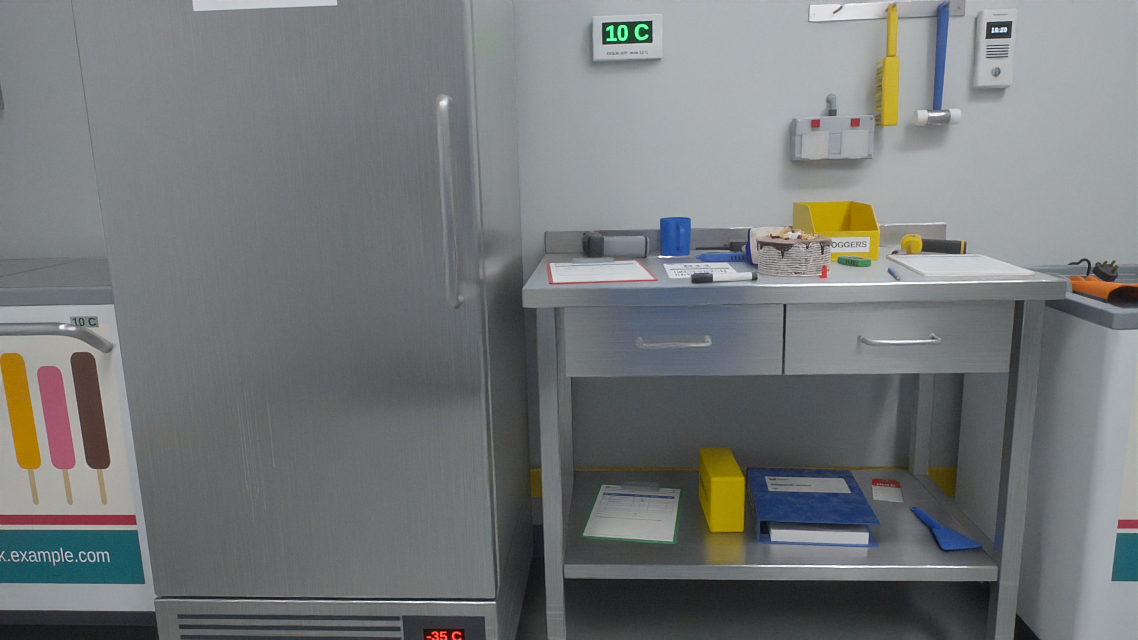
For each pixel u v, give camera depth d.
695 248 2.163
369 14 1.412
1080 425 1.604
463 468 1.574
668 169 2.170
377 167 1.466
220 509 1.624
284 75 1.443
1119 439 1.537
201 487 1.617
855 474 2.212
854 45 2.078
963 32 2.056
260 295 1.528
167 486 1.621
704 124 2.141
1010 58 2.033
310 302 1.525
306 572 1.641
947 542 1.798
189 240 1.515
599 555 1.805
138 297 1.544
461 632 1.641
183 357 1.563
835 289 1.582
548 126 2.167
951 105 2.093
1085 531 1.594
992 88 2.079
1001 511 1.698
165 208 1.505
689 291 1.600
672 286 1.603
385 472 1.586
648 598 2.179
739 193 2.172
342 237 1.496
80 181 2.277
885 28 2.066
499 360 1.721
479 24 1.524
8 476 1.753
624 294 1.609
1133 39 2.035
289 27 1.425
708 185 2.172
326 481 1.598
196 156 1.482
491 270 1.628
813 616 2.074
